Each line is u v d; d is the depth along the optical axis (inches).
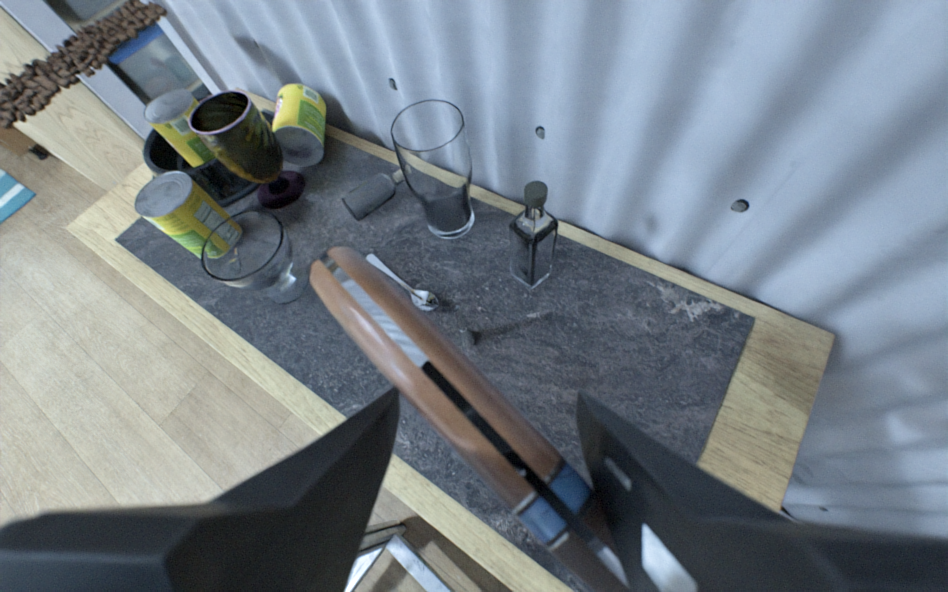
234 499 2.75
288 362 18.79
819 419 22.50
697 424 15.29
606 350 17.07
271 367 18.92
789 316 16.84
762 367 16.04
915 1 8.66
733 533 2.18
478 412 3.78
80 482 50.06
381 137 25.99
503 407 3.89
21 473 51.64
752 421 15.20
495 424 3.78
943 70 8.82
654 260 18.87
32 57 57.10
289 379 18.52
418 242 21.00
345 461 3.40
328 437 3.60
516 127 17.84
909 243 12.15
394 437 4.63
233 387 53.28
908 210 11.70
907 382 16.94
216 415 51.78
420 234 21.23
